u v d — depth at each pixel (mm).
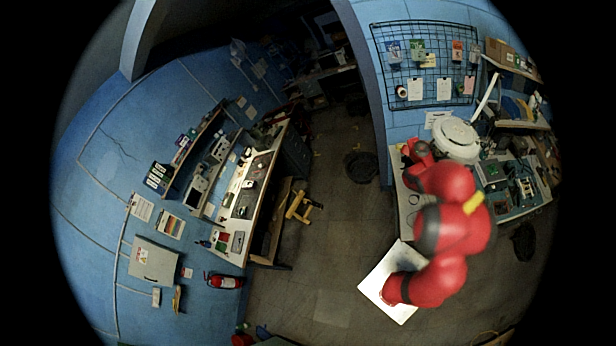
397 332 697
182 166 1163
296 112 3301
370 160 1839
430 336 478
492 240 101
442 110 588
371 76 601
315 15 3670
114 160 489
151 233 780
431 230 190
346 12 336
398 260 649
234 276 1514
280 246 1835
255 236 1817
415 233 229
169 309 648
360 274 1230
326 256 1502
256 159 1632
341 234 1562
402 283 308
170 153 1039
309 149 2465
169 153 1029
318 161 2327
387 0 216
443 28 197
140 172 747
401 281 330
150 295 537
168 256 813
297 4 2187
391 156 911
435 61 362
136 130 676
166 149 997
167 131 992
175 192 1076
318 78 2464
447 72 374
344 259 1394
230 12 1097
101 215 331
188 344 571
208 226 1367
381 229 1374
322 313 1145
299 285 1435
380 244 1298
